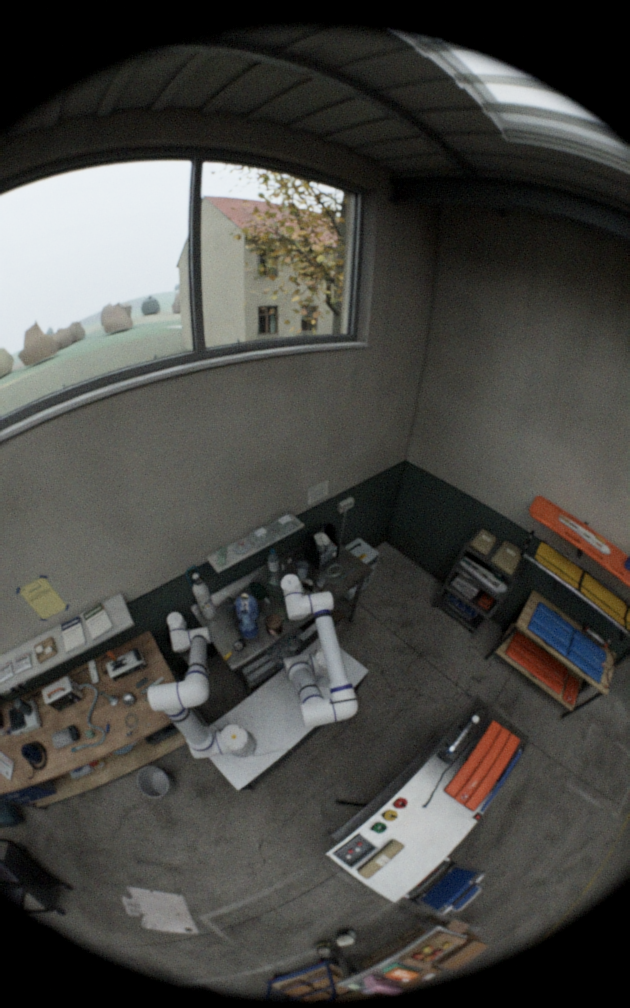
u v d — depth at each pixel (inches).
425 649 109.77
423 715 88.29
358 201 50.59
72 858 27.56
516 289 60.69
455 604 117.09
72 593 54.58
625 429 51.73
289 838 55.03
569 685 78.64
